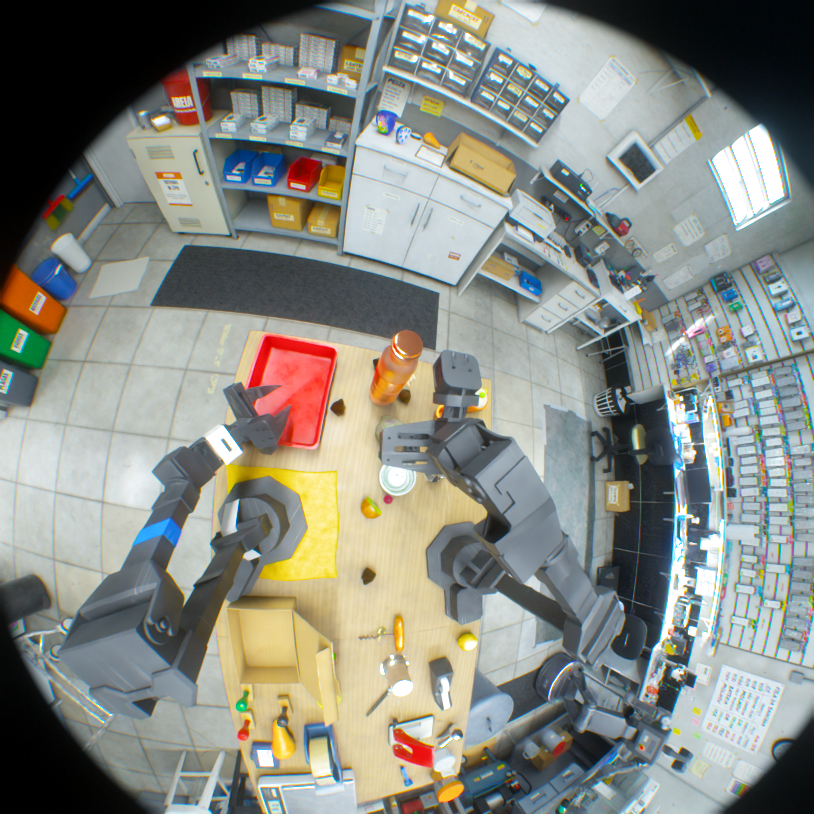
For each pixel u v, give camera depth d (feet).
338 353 1.915
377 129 2.483
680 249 4.028
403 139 2.542
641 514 7.095
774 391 3.345
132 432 2.884
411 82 1.840
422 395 2.181
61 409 2.083
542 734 4.960
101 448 2.541
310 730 1.304
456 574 1.810
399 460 0.864
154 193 2.051
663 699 4.320
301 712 1.356
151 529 0.500
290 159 3.032
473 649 2.070
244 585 1.280
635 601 6.533
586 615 0.733
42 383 1.804
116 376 2.741
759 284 3.167
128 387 2.870
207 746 2.279
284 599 1.476
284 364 1.717
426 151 2.814
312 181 3.153
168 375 3.273
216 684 2.822
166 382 3.251
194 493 0.732
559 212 4.146
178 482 0.695
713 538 4.633
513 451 0.572
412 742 1.427
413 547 1.979
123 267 2.660
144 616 0.274
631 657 4.168
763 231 2.274
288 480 1.654
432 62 1.386
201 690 2.647
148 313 3.052
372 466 1.930
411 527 1.995
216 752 2.315
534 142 2.546
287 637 1.458
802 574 2.232
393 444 0.845
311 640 1.201
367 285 5.181
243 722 1.098
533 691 5.750
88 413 2.419
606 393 7.641
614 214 3.862
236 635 1.231
